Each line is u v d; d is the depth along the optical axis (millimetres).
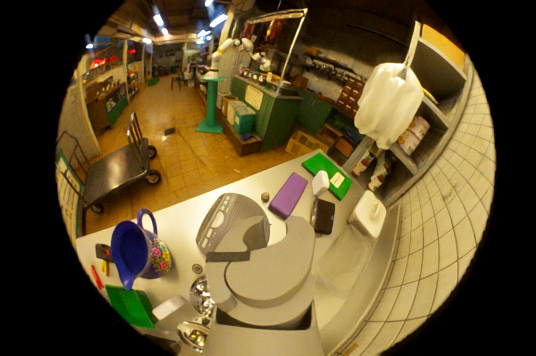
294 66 2224
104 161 504
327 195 423
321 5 1322
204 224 211
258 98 1517
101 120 709
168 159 1239
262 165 1651
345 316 99
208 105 1649
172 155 1302
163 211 222
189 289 121
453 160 124
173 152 1339
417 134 344
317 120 2535
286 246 79
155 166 1098
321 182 376
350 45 1591
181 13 1437
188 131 1709
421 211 211
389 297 77
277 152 1934
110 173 504
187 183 1136
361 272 223
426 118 349
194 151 1471
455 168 105
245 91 1698
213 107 1703
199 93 2883
